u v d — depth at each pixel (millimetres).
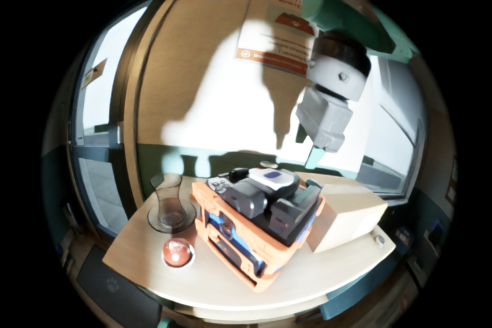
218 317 266
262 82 341
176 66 289
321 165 464
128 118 315
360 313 314
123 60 211
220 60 301
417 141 602
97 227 546
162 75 292
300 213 107
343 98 124
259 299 121
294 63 309
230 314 287
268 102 368
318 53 98
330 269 164
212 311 286
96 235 574
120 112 309
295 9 191
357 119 398
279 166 452
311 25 229
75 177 349
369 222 211
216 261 172
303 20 220
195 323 394
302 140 261
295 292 130
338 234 190
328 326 339
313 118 166
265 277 119
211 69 311
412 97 258
